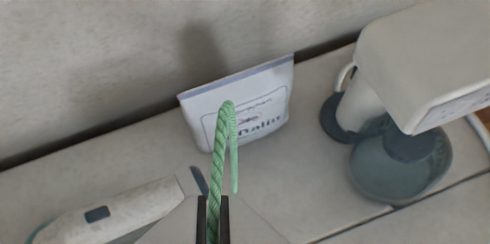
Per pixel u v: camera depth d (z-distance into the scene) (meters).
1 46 0.383
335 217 0.493
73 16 0.384
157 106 0.563
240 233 0.121
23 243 0.494
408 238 0.483
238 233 0.121
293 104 0.543
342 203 0.499
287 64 0.428
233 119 0.194
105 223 0.419
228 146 0.508
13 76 0.421
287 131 0.531
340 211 0.496
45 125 0.509
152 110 0.567
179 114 0.543
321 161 0.517
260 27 0.499
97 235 0.420
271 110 0.466
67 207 0.507
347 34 0.584
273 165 0.517
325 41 0.578
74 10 0.379
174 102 0.570
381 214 0.496
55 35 0.395
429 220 0.489
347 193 0.502
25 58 0.406
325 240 0.485
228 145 0.505
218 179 0.134
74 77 0.455
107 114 0.537
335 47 0.602
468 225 0.486
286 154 0.521
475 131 0.524
